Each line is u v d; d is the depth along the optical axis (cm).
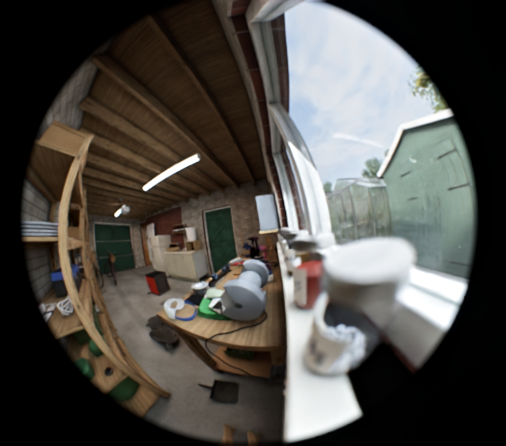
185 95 49.2
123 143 57.0
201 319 36.1
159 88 24.9
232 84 51.1
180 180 202.4
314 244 12.6
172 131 91.2
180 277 278.6
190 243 317.6
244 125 114.8
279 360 20.3
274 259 131.5
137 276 238.6
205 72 29.4
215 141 136.4
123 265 258.6
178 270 272.8
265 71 17.2
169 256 282.6
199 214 332.2
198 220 331.6
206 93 49.3
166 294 177.9
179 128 81.3
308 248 13.0
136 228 387.1
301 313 12.0
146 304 112.6
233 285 35.1
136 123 46.7
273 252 169.8
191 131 104.1
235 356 41.6
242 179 287.1
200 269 281.9
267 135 71.8
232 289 35.0
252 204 301.0
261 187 299.2
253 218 297.9
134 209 261.5
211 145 143.0
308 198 33.2
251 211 300.2
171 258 280.5
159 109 45.1
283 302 46.5
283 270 32.3
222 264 322.5
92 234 112.1
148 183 157.4
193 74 24.1
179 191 253.4
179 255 273.6
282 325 29.8
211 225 337.5
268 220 96.1
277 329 28.1
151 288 166.1
